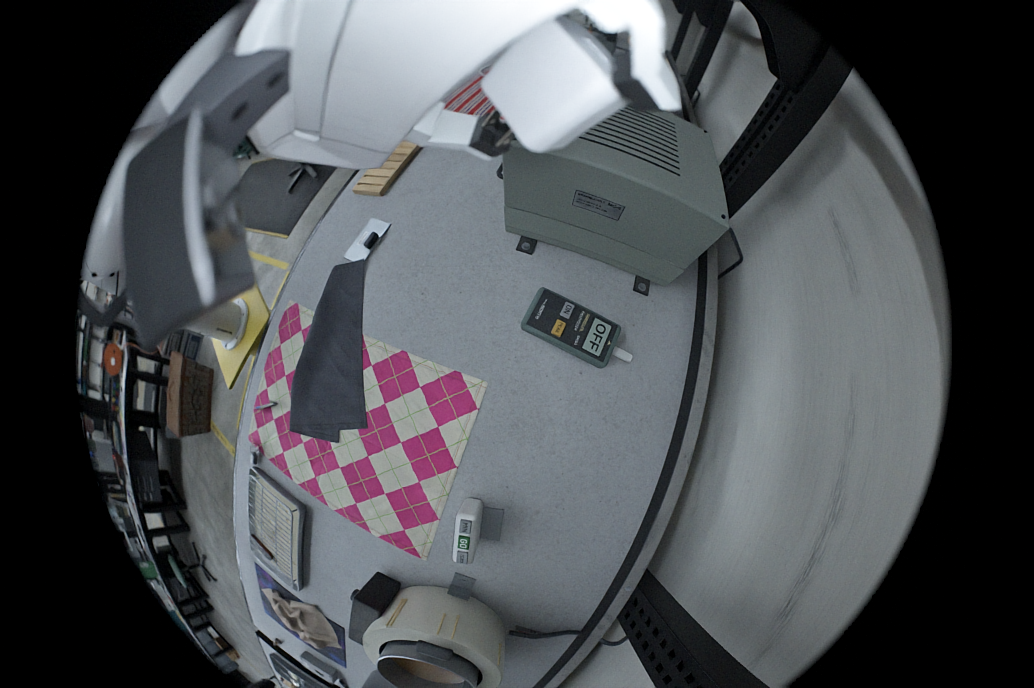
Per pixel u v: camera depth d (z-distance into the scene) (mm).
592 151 236
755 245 411
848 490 94
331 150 92
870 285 114
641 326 378
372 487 325
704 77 604
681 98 547
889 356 78
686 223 250
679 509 425
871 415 95
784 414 261
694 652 96
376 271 399
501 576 297
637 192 243
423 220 420
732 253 504
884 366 86
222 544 806
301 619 216
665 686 76
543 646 257
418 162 457
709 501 353
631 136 246
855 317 146
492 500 326
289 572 268
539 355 369
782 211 313
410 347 372
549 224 355
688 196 226
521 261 401
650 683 144
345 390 354
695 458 454
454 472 333
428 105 64
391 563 297
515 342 373
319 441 337
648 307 385
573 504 324
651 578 282
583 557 304
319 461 330
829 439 158
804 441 203
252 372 361
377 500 321
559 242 388
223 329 354
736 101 412
